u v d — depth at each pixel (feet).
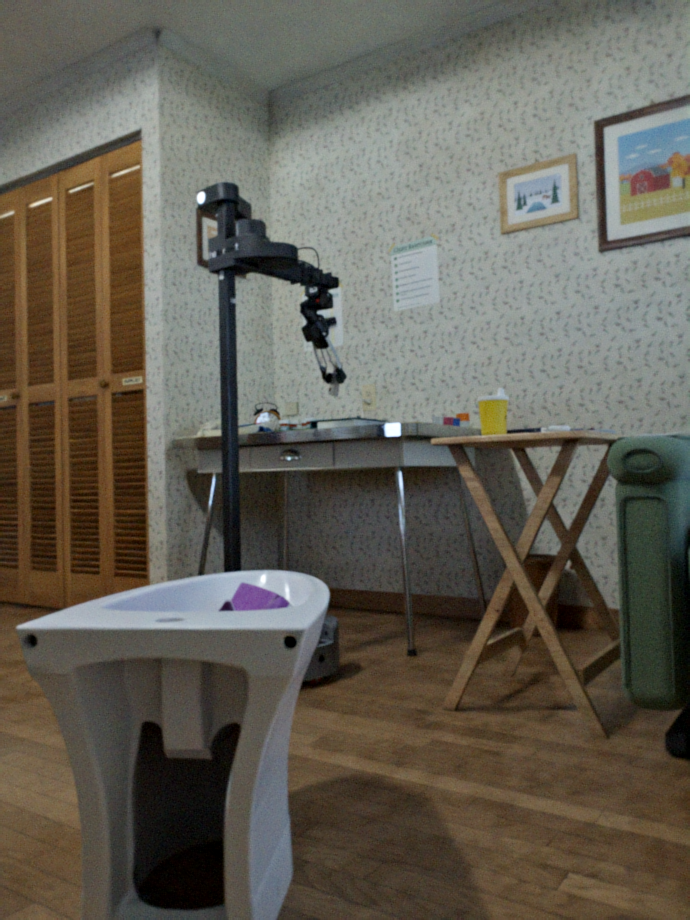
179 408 10.298
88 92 11.005
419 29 10.332
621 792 4.479
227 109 11.310
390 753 5.203
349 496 11.168
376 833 4.037
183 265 10.454
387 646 8.502
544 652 8.036
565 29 9.441
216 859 3.801
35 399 11.813
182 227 10.464
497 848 3.844
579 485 9.292
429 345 10.456
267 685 2.923
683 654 4.901
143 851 3.594
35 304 11.887
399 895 3.433
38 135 11.665
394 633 9.202
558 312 9.457
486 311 9.993
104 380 10.898
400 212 10.732
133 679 3.337
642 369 8.895
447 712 6.075
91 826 3.028
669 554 4.869
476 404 10.059
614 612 9.012
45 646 3.031
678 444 4.890
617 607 9.028
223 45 10.599
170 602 4.177
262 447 9.286
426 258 10.491
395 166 10.784
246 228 6.860
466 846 3.872
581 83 9.324
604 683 6.801
